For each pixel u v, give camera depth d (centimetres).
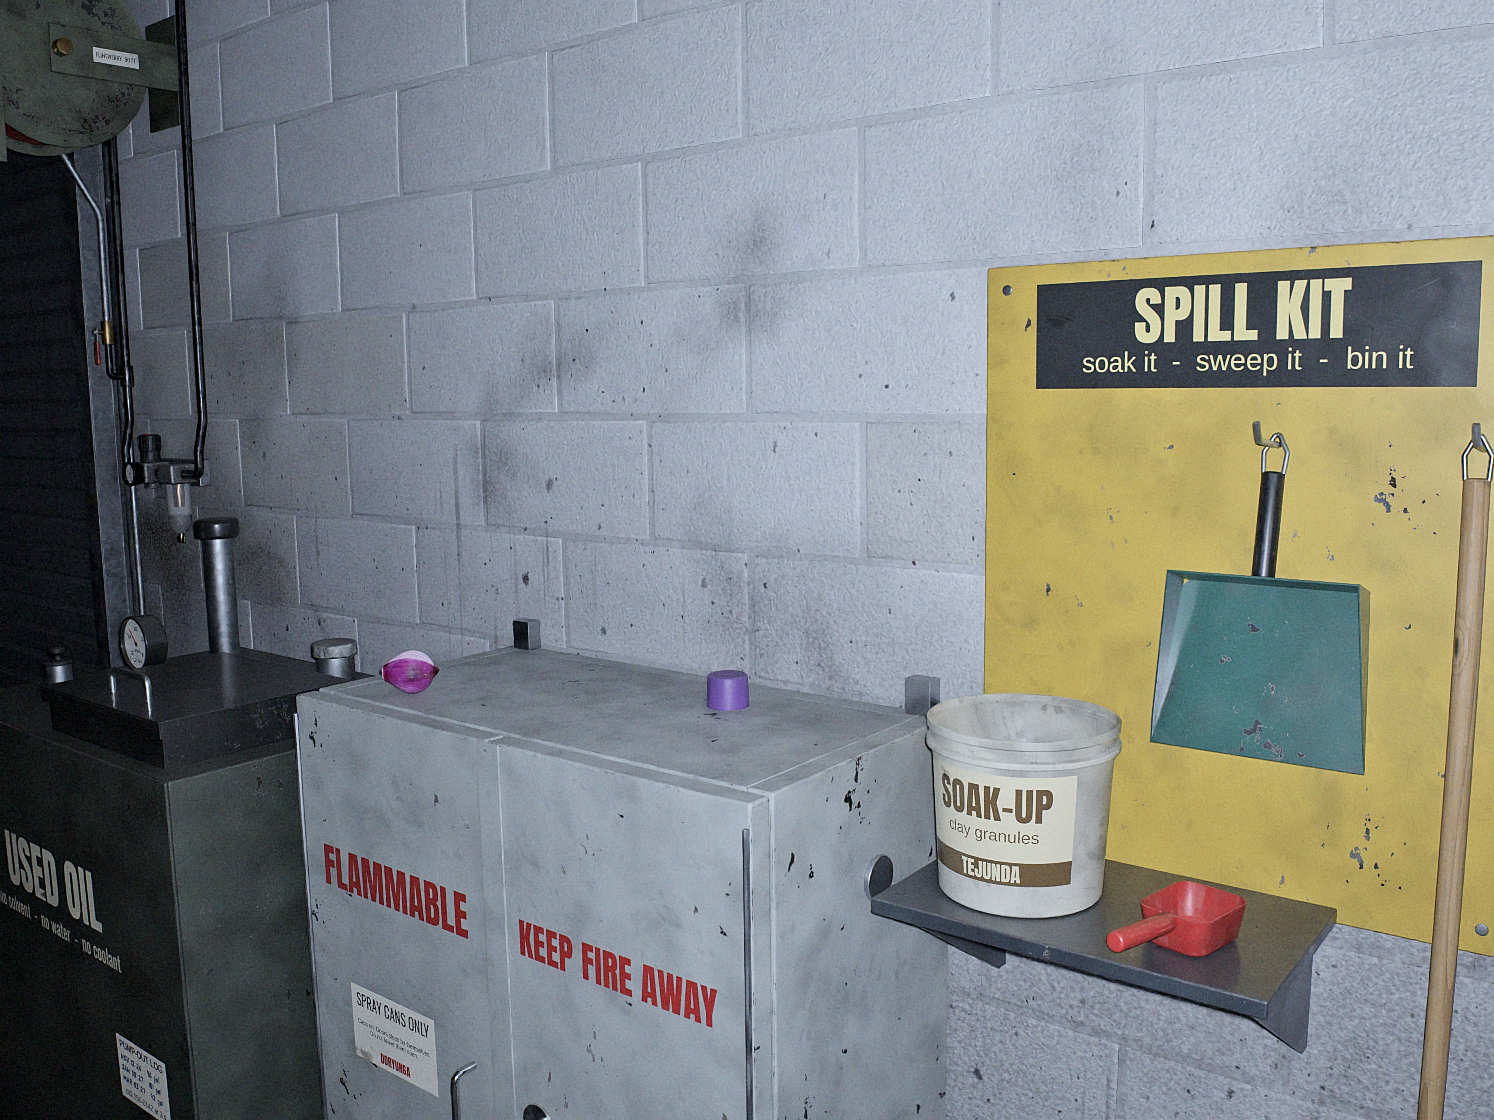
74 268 304.2
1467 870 135.7
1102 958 133.6
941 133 167.1
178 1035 188.7
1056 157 157.7
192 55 275.9
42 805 209.9
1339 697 138.9
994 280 162.6
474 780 169.2
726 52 187.0
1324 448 140.2
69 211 302.9
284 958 199.4
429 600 244.5
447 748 172.0
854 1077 161.9
